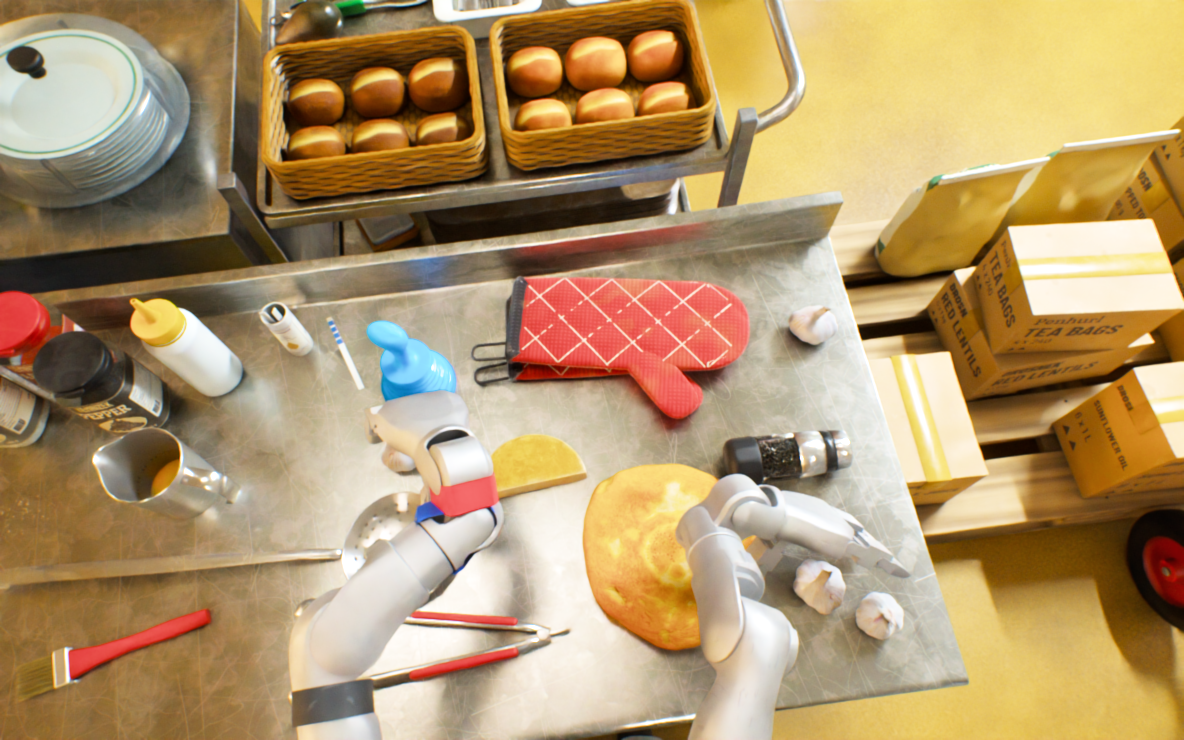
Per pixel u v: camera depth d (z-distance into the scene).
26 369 0.986
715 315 1.061
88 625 0.971
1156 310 1.519
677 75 1.226
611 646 0.939
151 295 1.070
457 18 1.206
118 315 1.105
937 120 2.323
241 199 1.104
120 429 1.025
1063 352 1.681
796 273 1.132
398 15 1.302
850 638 0.935
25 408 1.036
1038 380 1.782
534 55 1.188
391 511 1.004
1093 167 1.706
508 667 0.934
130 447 0.965
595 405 1.062
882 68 2.408
